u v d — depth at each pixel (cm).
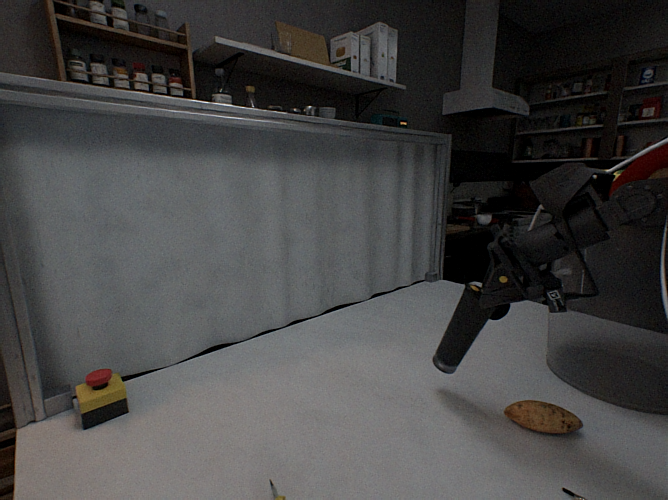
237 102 161.1
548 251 52.6
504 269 55.1
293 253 103.4
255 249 94.4
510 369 80.4
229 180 85.8
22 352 61.6
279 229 97.5
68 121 65.0
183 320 83.8
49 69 118.4
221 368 81.1
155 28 127.5
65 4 111.2
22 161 61.3
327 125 97.7
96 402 62.6
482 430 61.4
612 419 64.5
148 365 80.4
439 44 250.4
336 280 117.2
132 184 72.7
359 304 120.6
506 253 53.8
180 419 64.4
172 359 82.6
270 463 54.5
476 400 69.4
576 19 311.8
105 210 70.6
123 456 56.3
